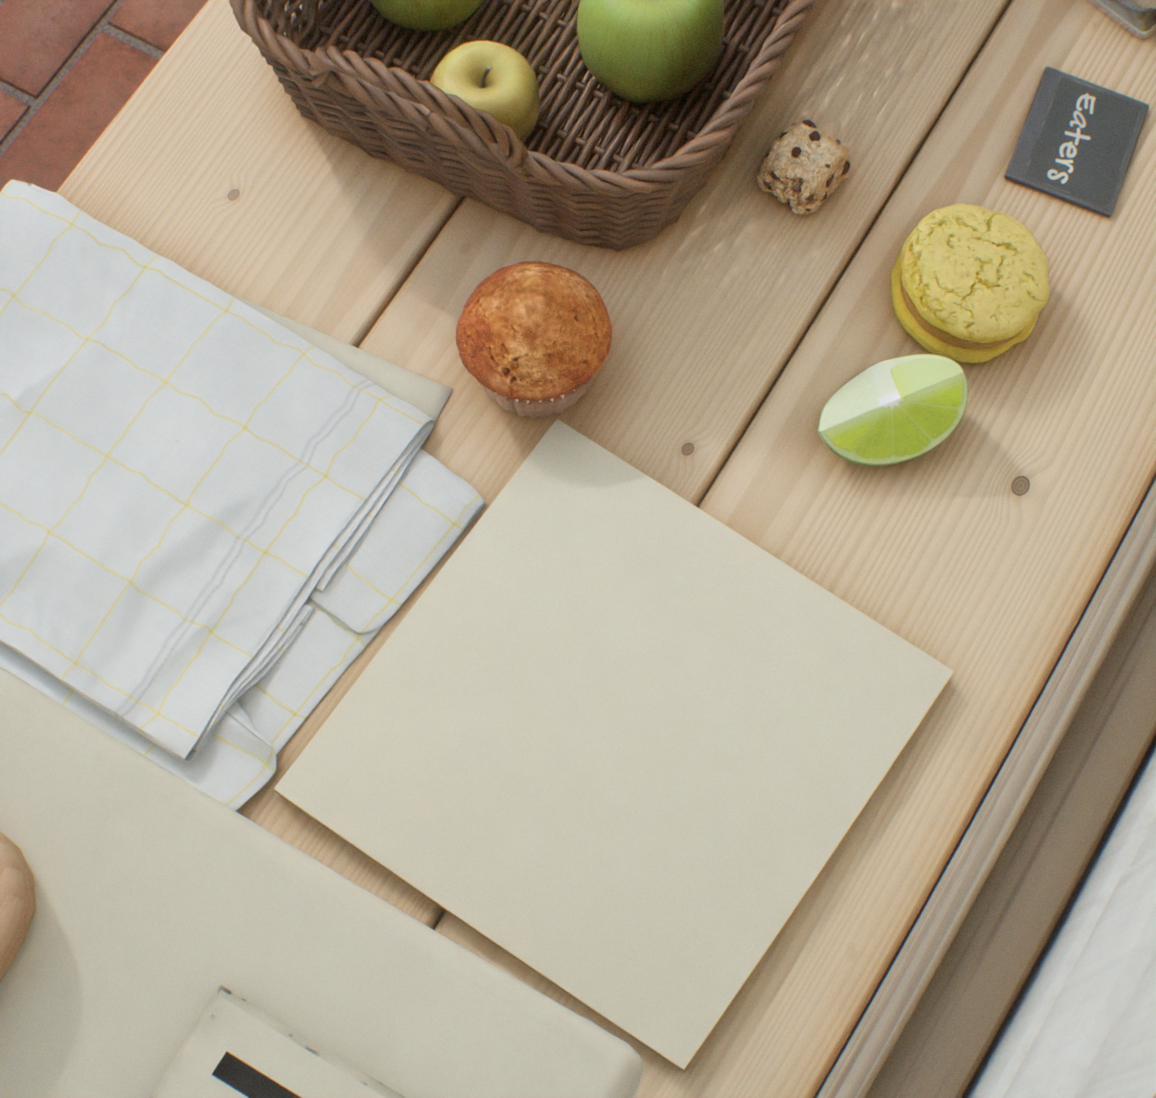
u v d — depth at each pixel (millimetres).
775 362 992
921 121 1036
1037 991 441
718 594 942
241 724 921
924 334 982
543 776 914
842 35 1053
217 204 1021
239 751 923
